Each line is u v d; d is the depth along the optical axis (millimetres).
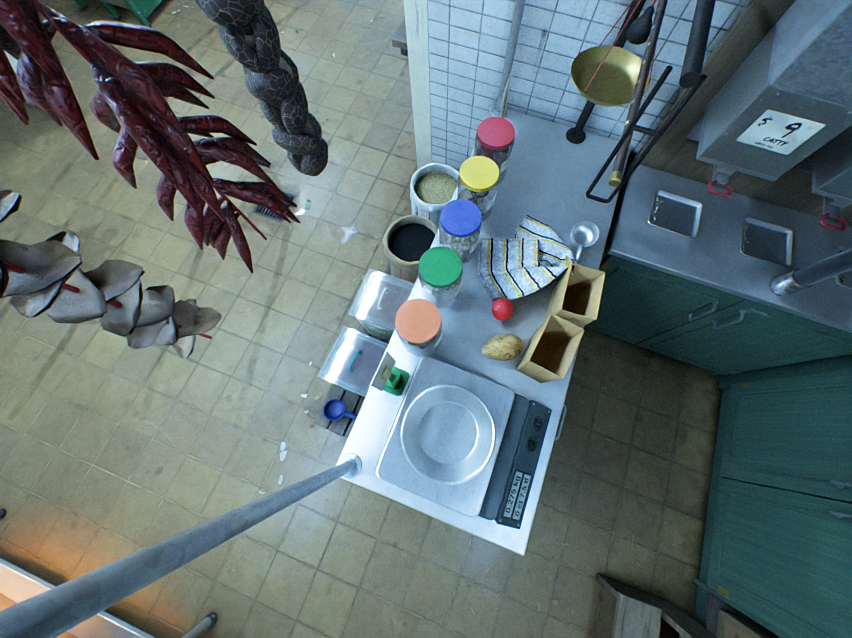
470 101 1258
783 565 1160
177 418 1697
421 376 838
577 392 1743
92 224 2025
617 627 1268
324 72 2399
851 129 818
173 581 1492
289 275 1931
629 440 1674
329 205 2071
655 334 1535
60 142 2206
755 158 840
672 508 1585
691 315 1266
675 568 1514
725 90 873
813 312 1033
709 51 876
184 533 299
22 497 1588
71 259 186
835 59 632
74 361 1780
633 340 1678
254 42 267
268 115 314
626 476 1625
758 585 1214
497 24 995
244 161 261
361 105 2309
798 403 1304
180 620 1450
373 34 2514
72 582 208
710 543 1507
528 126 1193
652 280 1171
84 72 2390
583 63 897
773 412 1389
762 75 734
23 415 1698
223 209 308
